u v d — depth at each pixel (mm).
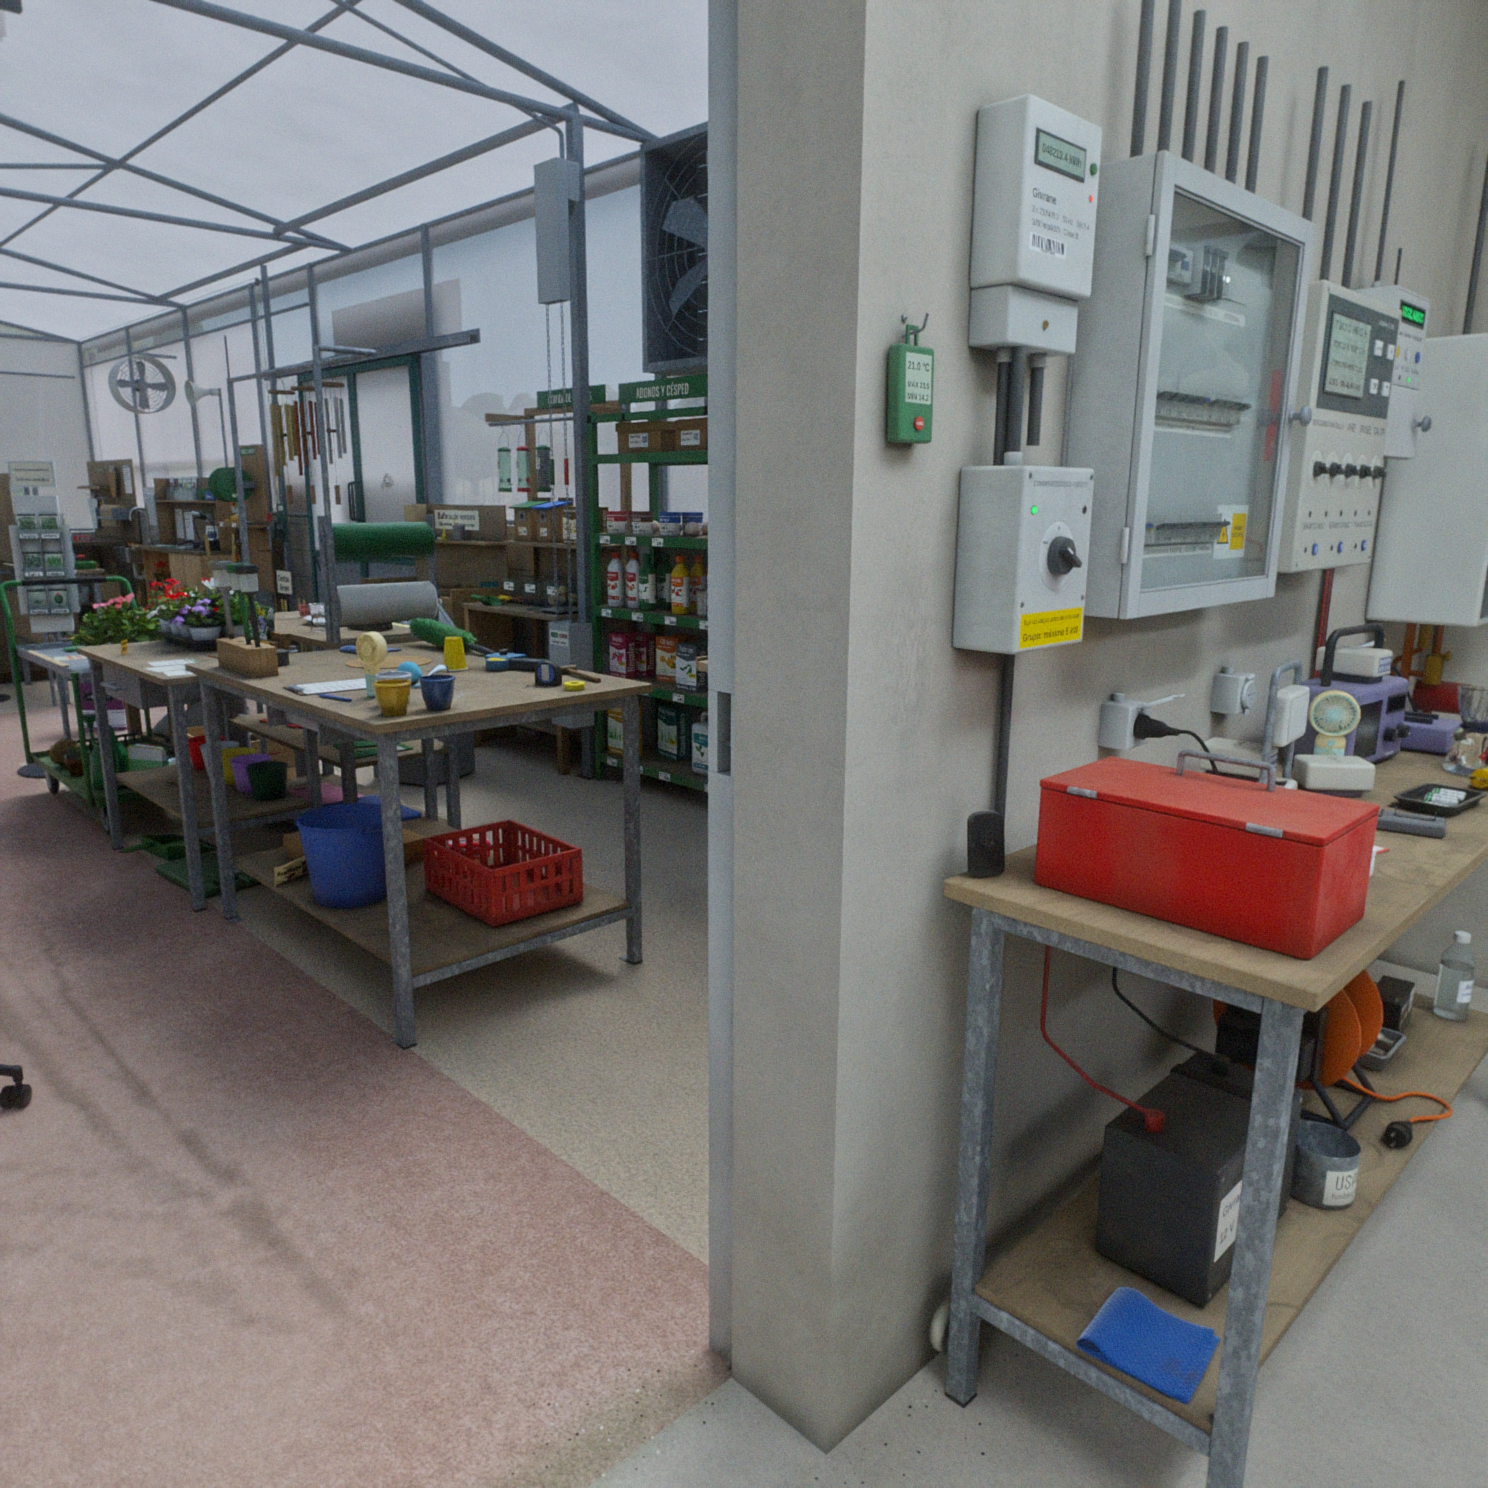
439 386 6872
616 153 5356
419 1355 1782
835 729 1376
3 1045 2775
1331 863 1256
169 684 3466
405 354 6837
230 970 3220
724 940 1621
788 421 1355
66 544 5333
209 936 3467
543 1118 2463
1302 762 1971
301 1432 1634
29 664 8137
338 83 5045
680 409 4590
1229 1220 1594
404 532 3981
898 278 1295
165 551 9692
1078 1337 1534
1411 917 1418
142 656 3923
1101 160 1560
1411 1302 1912
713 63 1381
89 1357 1774
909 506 1380
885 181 1253
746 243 1361
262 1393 1705
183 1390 1709
